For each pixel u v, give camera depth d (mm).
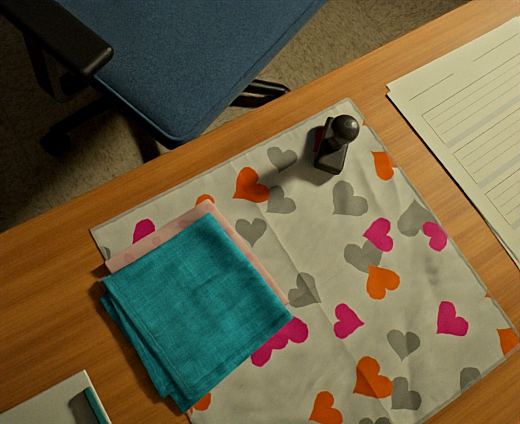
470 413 556
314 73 1577
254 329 571
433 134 692
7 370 543
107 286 578
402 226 639
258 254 613
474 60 745
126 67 1019
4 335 557
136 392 545
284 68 1576
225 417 540
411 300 603
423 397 560
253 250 615
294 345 574
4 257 591
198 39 1055
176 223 615
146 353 555
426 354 580
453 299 607
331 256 618
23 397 534
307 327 583
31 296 577
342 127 617
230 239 603
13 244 598
